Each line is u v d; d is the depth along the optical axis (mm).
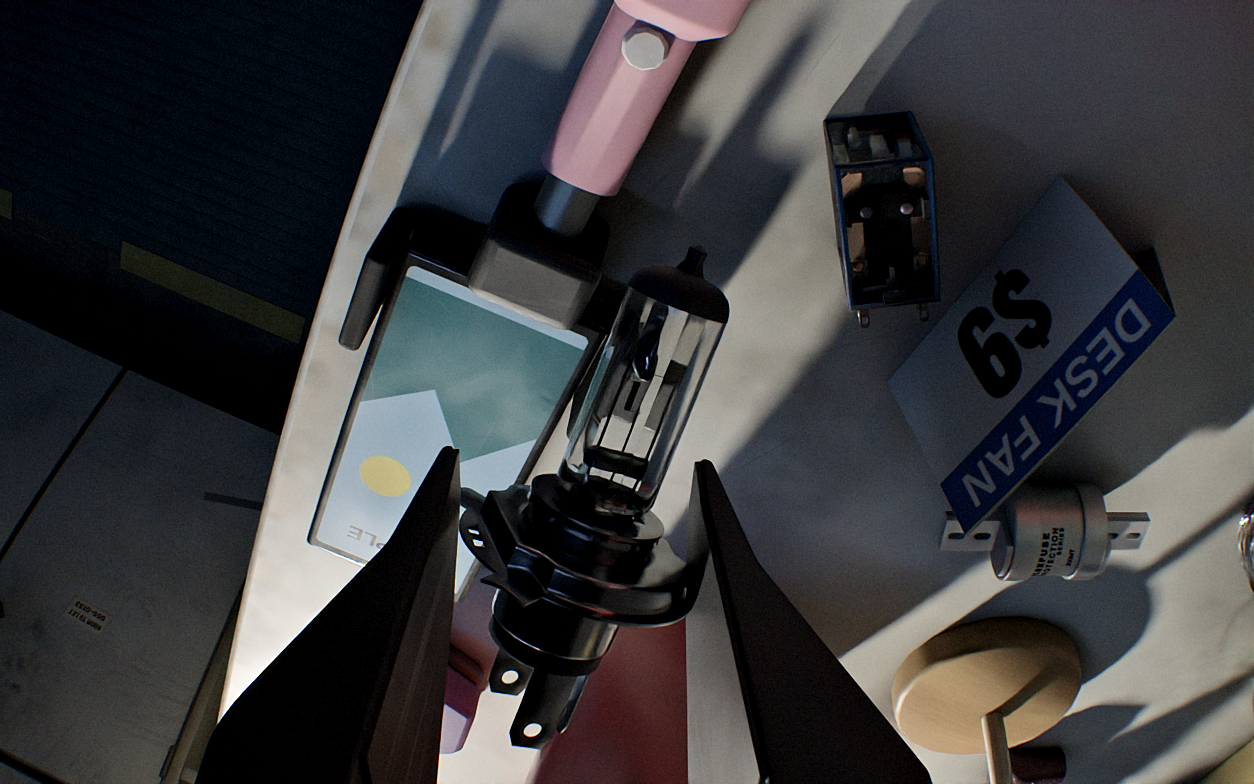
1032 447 220
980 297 243
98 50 1084
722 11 183
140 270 1294
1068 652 318
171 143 1166
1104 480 283
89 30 1067
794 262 248
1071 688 326
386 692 122
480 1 212
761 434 282
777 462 288
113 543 1092
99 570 1056
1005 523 272
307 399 288
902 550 306
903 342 259
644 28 190
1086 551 263
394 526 294
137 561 1093
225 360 1384
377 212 248
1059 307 220
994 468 229
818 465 288
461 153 237
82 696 934
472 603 338
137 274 1300
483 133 233
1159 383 259
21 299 1343
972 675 321
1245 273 234
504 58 221
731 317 260
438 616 157
